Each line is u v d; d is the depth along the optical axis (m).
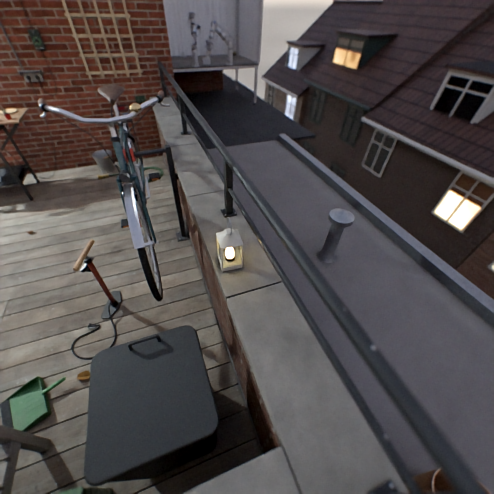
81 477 1.241
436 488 1.220
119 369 0.999
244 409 1.457
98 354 1.039
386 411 1.456
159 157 3.706
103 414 0.890
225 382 1.554
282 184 3.215
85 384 1.534
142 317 1.862
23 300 1.948
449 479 0.418
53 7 2.448
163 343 1.077
